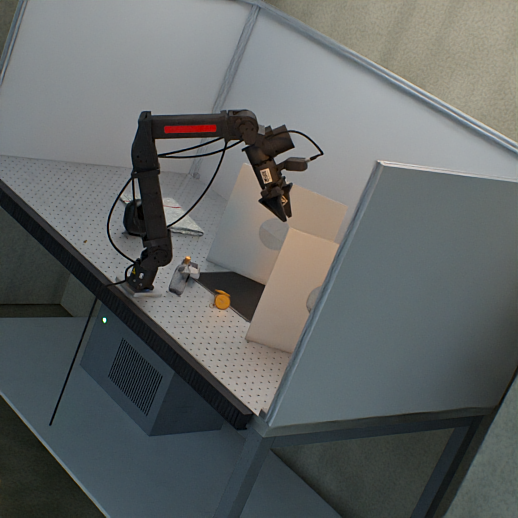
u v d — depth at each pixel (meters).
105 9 3.607
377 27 3.663
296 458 3.857
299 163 2.934
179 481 3.424
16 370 3.663
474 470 2.847
